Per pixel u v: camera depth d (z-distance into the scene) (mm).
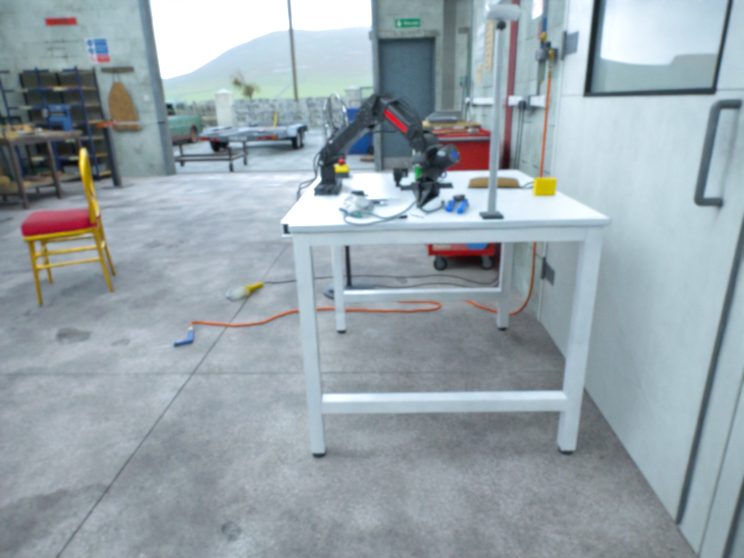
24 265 3896
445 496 1513
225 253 4064
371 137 11136
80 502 1529
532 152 2764
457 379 2143
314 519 1443
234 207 5885
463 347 2417
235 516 1461
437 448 1722
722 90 1162
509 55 3242
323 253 3989
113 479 1620
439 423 1855
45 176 6943
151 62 8065
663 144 1415
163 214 5609
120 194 6994
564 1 2215
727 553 1149
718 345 1172
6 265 3908
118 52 8104
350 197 1518
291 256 3934
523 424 1836
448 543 1353
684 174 1315
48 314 2947
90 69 8206
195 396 2071
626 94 1629
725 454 1165
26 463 1705
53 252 3068
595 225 1408
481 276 3375
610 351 1784
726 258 1152
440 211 1532
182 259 3936
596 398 1915
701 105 1238
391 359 2324
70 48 8111
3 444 1806
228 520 1448
